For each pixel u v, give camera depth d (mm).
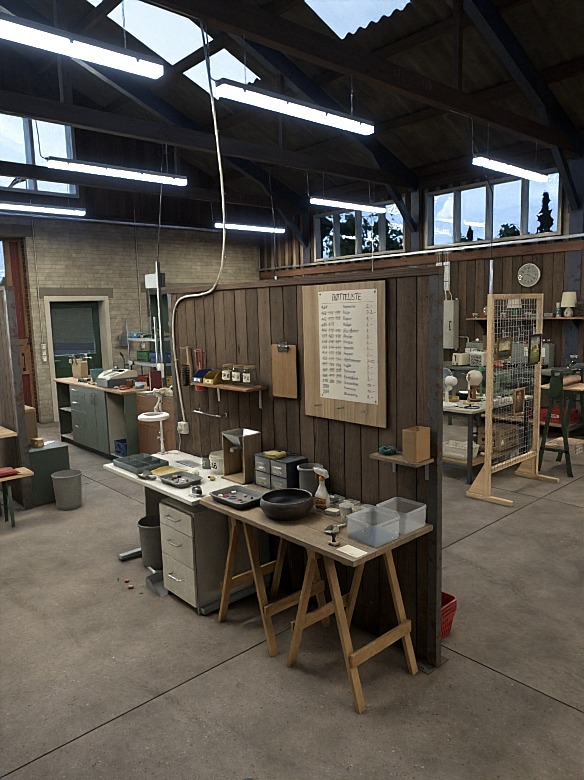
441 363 2744
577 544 4385
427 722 2562
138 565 4237
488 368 5235
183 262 11452
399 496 2991
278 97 4184
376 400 3015
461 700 2698
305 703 2708
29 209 8019
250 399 3837
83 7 7734
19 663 3083
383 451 2878
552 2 5880
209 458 3894
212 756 2402
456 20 5605
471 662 2981
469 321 9112
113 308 10562
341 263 11027
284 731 2533
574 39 6245
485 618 3393
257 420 3806
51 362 9887
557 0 5835
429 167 9288
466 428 8561
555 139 7078
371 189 10244
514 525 4793
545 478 5938
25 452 5473
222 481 3720
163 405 6316
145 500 4407
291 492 3148
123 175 6167
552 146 7125
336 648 3137
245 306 3767
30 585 3971
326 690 2796
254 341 3737
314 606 3585
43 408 9873
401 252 9960
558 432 8131
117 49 3368
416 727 2534
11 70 9136
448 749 2404
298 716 2623
